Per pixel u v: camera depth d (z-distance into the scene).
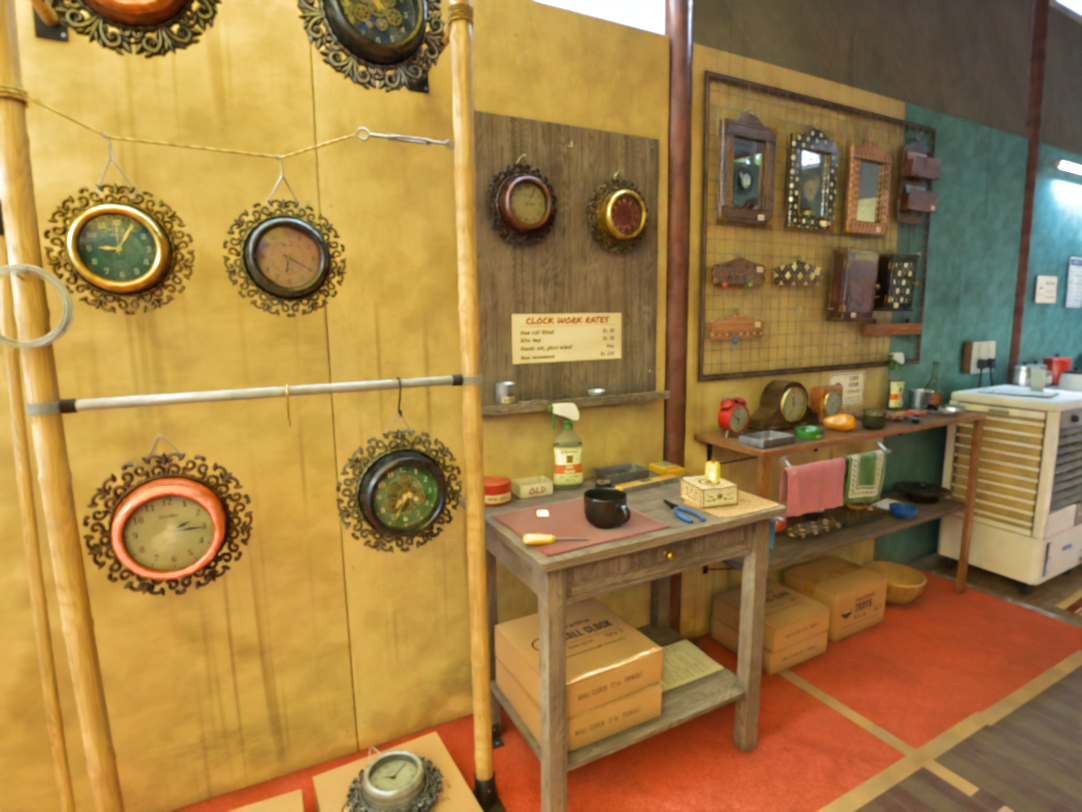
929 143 2.597
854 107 2.338
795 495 1.877
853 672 2.058
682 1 1.872
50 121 1.209
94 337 1.296
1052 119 3.122
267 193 1.419
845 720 1.813
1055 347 3.415
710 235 2.075
